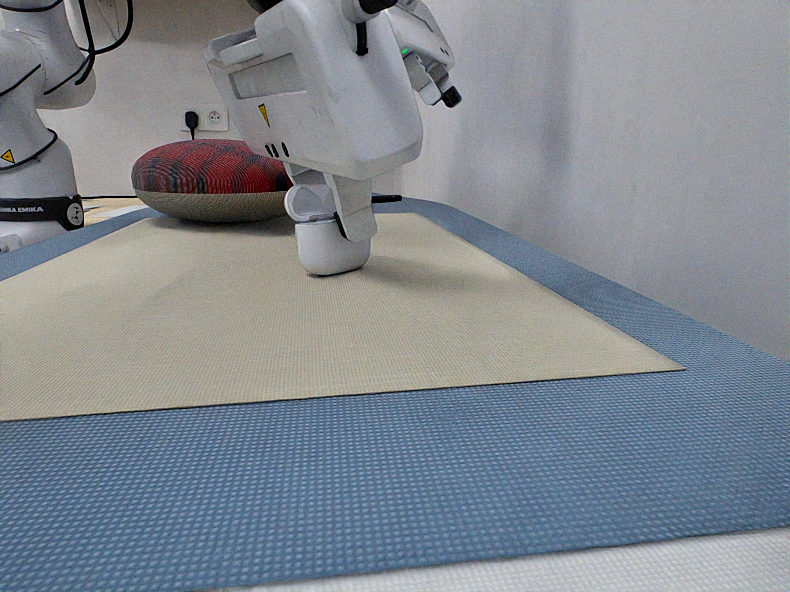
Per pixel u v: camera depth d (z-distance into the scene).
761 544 0.097
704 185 0.326
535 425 0.145
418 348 0.199
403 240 0.431
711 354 0.195
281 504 0.113
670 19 0.352
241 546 0.101
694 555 0.095
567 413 0.152
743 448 0.134
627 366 0.182
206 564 0.097
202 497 0.116
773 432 0.142
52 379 0.173
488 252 0.386
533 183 0.596
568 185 0.510
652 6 0.371
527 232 0.619
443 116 1.032
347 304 0.255
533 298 0.265
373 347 0.200
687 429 0.143
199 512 0.111
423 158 1.259
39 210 0.832
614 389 0.167
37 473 0.124
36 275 0.314
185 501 0.114
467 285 0.290
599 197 0.452
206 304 0.255
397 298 0.265
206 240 0.433
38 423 0.147
